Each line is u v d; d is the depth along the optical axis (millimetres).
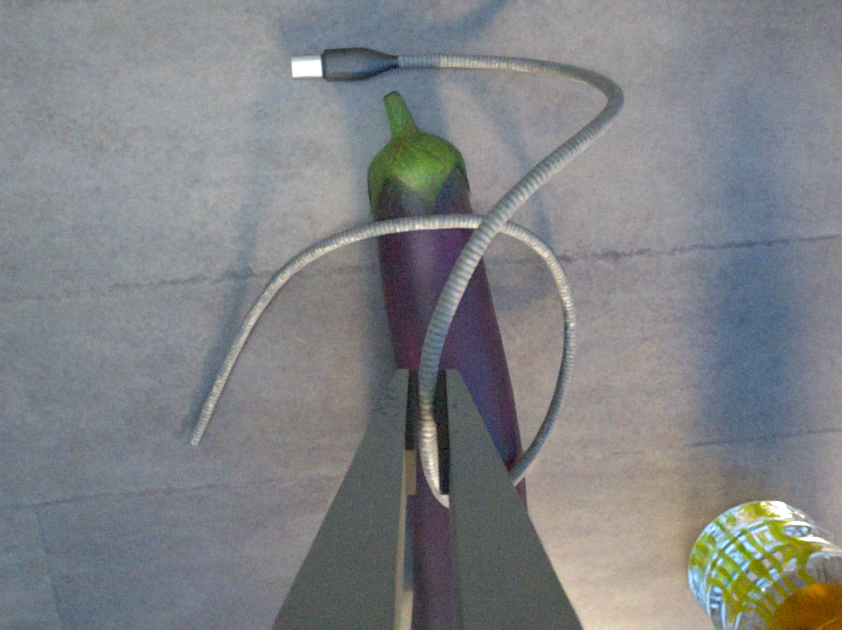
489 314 214
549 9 223
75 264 234
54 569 258
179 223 232
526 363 250
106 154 226
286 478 255
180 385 245
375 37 222
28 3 215
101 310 238
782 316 251
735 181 239
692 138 235
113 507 254
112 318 238
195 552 260
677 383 254
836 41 230
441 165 202
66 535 256
